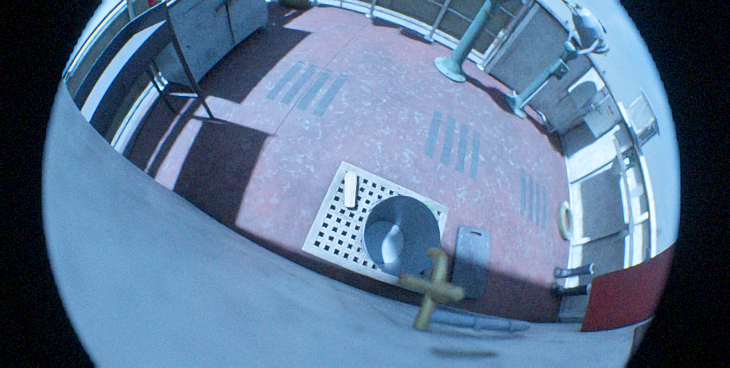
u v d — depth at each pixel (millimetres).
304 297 275
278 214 962
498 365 130
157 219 184
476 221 1141
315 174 1057
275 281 293
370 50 1455
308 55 1329
